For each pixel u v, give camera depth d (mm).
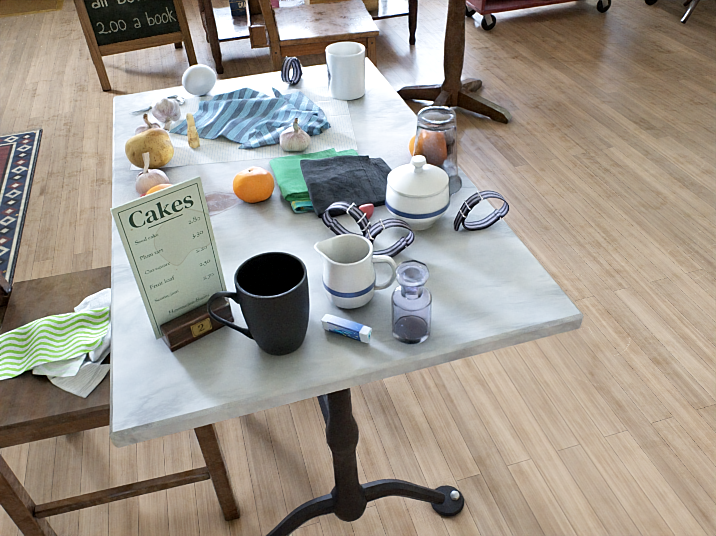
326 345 792
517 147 2591
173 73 3347
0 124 2957
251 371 764
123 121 1305
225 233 986
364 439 1532
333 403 1048
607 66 3178
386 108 1301
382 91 1365
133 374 768
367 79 1418
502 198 941
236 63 3418
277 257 766
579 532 1332
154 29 3184
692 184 2327
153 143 1115
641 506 1371
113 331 828
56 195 2454
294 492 1431
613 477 1427
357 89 1327
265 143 1187
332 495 1255
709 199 2248
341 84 1314
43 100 3147
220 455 1236
